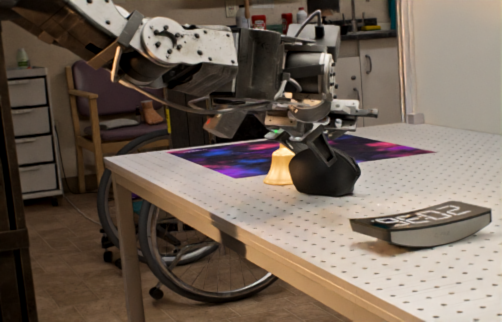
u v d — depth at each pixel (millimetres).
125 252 1985
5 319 1122
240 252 1289
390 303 882
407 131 2077
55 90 5459
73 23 943
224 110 1050
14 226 1119
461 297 885
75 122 5417
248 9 5413
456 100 2060
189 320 3058
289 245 1126
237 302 3217
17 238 1111
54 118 5481
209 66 1003
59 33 964
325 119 1228
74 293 3454
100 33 942
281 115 1249
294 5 5970
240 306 3171
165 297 3330
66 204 5203
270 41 1063
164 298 3319
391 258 1038
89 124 5567
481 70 1959
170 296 3338
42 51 5397
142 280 3569
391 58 5649
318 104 1172
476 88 1984
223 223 1305
